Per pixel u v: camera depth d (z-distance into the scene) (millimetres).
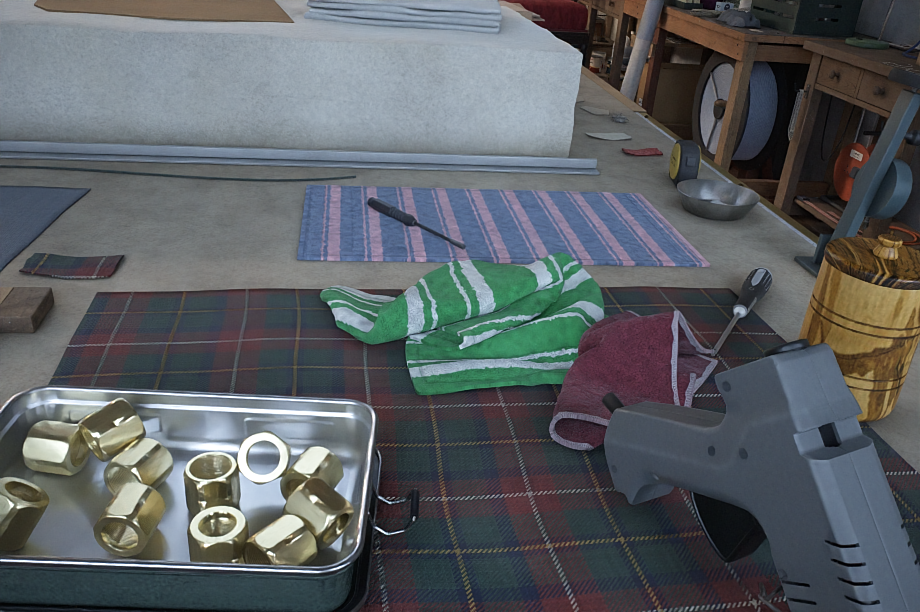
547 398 694
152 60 1215
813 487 415
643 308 869
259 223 1015
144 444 545
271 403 580
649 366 692
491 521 550
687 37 4012
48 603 450
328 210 1064
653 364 691
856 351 661
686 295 907
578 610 485
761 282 900
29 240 914
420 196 1141
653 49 4476
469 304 765
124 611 448
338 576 449
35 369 681
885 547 411
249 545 474
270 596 450
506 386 707
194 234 968
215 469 547
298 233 994
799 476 422
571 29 5065
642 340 690
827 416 423
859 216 956
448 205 1116
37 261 862
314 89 1269
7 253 879
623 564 522
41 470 555
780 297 924
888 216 945
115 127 1248
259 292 838
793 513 430
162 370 690
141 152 1215
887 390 675
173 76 1230
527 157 1303
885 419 705
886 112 2893
